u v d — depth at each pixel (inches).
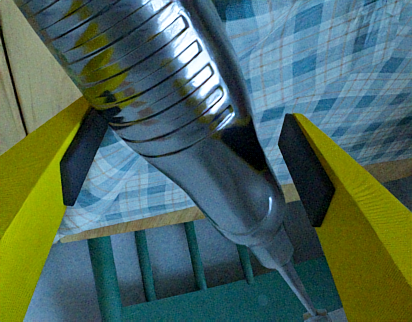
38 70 5.69
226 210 3.13
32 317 17.19
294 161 3.08
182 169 2.69
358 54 7.54
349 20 6.50
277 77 7.56
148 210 12.56
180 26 2.05
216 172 2.76
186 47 2.10
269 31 5.49
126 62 2.05
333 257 2.33
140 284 19.48
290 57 7.09
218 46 2.28
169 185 11.21
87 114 2.91
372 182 2.39
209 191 2.94
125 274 19.55
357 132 11.65
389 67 8.53
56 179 2.24
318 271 19.21
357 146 12.81
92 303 18.34
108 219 12.28
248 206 3.13
